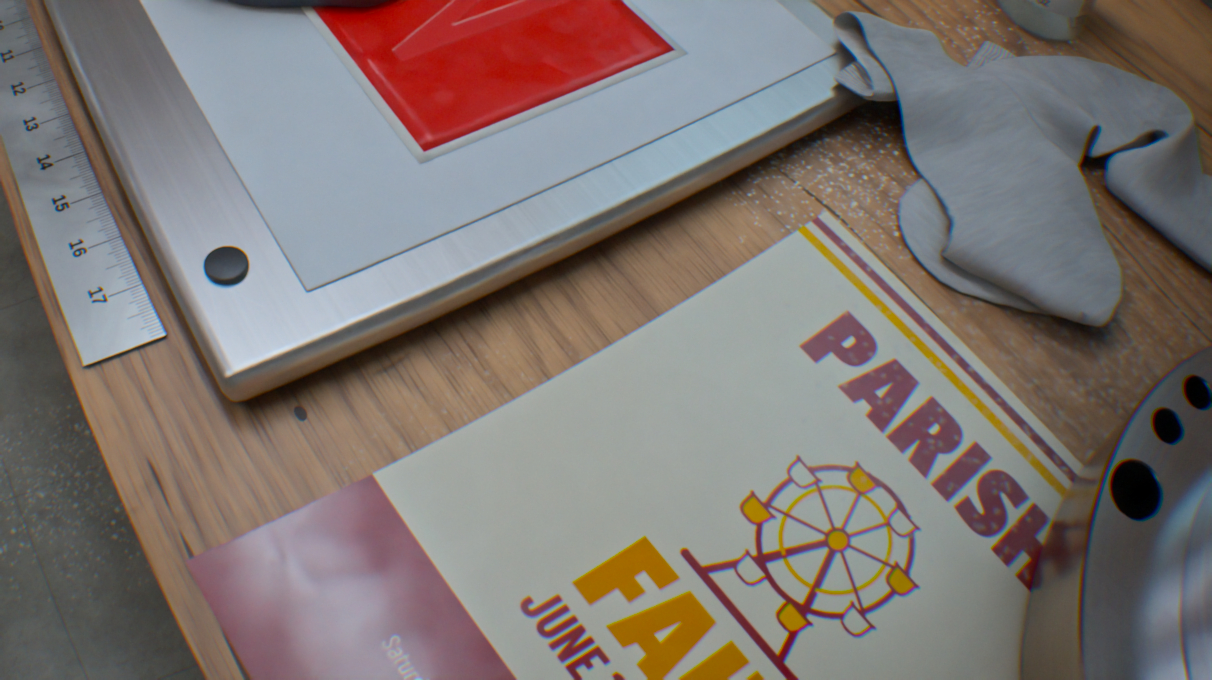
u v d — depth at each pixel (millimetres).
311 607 284
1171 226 372
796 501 307
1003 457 310
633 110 416
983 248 362
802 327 360
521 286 378
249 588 288
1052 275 349
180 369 349
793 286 375
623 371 349
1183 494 248
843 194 410
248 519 307
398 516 309
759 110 417
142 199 381
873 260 383
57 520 1179
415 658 272
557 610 283
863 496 306
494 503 312
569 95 422
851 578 283
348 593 288
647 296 374
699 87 426
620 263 386
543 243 368
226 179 389
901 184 413
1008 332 352
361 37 447
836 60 441
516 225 373
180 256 361
